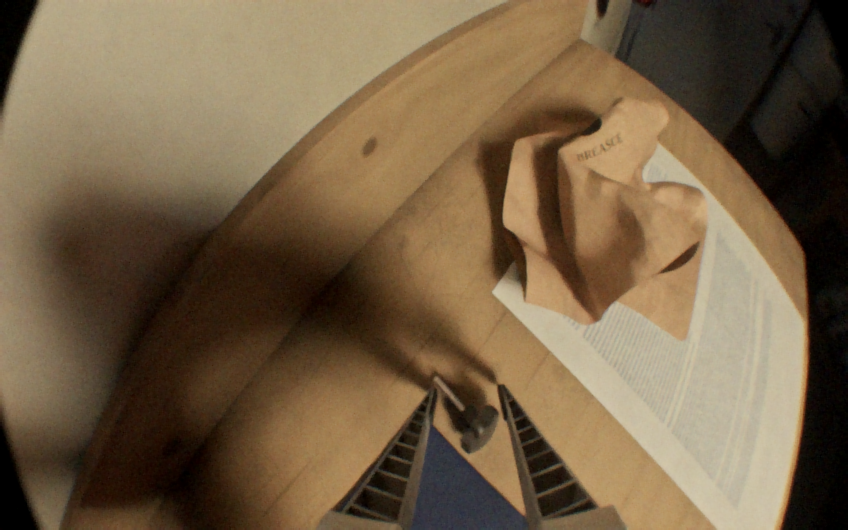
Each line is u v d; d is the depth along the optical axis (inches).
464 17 7.65
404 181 8.67
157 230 3.92
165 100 2.99
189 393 5.29
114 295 3.38
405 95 6.52
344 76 5.96
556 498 2.91
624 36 46.41
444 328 7.61
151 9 1.97
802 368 4.29
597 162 6.20
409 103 6.80
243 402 7.14
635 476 5.26
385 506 3.25
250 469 6.29
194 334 4.81
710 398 5.48
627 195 4.90
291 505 5.89
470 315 7.68
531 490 3.01
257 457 6.45
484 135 10.38
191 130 3.71
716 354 5.95
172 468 5.55
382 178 7.73
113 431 3.24
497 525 5.34
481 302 7.79
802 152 21.32
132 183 3.05
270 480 6.18
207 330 5.12
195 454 6.40
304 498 5.99
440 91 7.46
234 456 6.44
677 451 5.18
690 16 29.61
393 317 7.87
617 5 20.45
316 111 5.94
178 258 4.64
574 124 10.08
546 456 3.71
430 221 9.01
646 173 9.09
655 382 6.15
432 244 8.67
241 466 6.32
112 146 2.43
